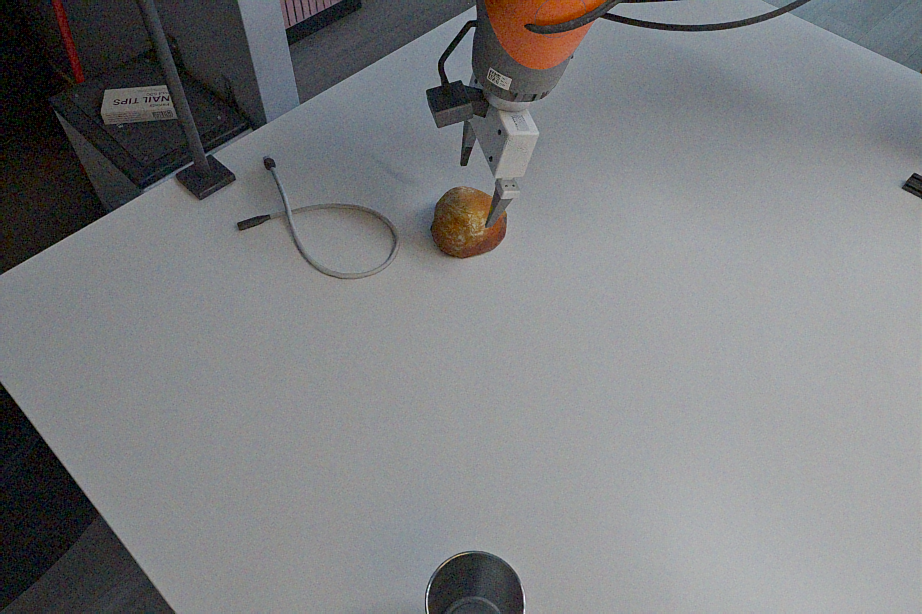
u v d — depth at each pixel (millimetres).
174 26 1610
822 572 760
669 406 871
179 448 834
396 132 1147
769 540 779
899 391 886
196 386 881
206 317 940
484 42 770
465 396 877
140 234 1020
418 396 876
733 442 845
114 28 1893
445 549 771
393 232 1020
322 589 746
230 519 787
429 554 767
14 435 1579
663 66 1251
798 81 1230
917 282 983
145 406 865
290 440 841
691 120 1170
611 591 747
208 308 948
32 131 2342
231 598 740
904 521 792
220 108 1591
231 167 1099
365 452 834
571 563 763
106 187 1708
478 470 822
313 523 785
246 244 1012
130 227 1028
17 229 2218
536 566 761
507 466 825
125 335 923
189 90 1621
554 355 911
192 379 887
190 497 801
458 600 740
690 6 1355
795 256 1008
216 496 802
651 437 848
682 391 883
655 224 1040
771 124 1166
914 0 2976
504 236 1006
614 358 910
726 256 1007
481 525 786
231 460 826
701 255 1007
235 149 1122
